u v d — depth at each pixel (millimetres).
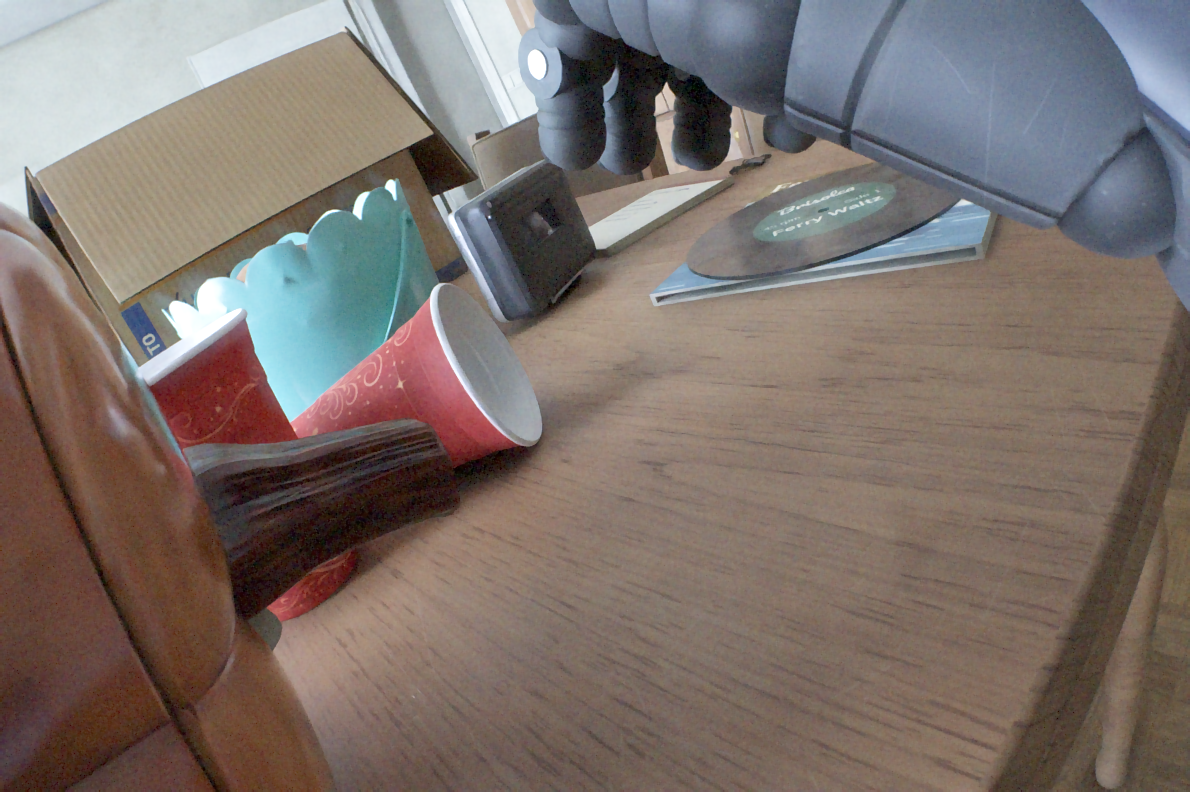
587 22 96
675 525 218
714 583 188
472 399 270
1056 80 58
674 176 765
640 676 170
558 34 124
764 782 130
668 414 284
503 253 449
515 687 185
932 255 304
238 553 132
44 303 75
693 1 78
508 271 454
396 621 236
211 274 611
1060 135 61
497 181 1156
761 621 169
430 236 750
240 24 3562
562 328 445
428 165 815
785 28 73
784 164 597
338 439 158
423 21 4238
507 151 1096
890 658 142
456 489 170
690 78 153
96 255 503
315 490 148
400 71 3993
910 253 302
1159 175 58
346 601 262
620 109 150
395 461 161
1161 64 52
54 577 61
